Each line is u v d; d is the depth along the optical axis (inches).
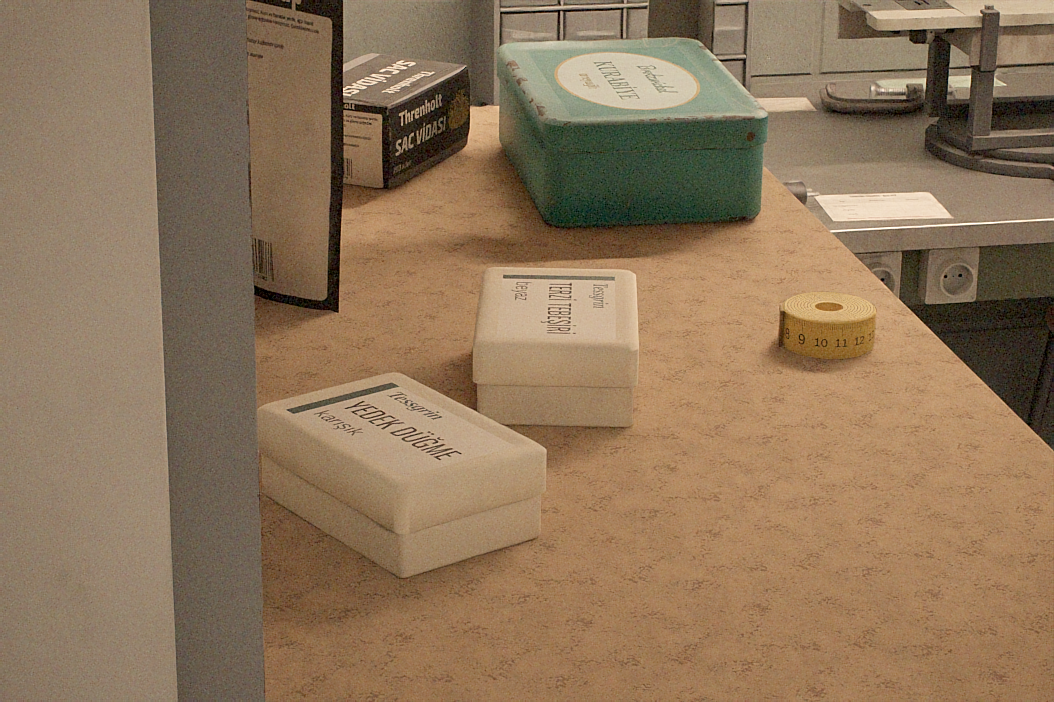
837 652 38.14
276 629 38.63
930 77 135.42
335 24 49.87
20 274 20.31
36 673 21.53
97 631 21.51
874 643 38.42
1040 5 130.11
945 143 133.41
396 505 39.76
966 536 42.03
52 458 20.90
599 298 48.03
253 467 30.54
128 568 21.37
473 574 40.49
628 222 57.16
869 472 44.46
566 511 42.78
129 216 20.32
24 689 21.56
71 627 21.45
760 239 56.49
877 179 129.43
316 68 50.32
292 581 40.18
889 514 42.82
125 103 20.00
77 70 19.84
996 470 44.60
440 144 61.46
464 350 49.83
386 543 40.35
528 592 39.91
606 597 39.78
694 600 39.71
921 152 134.07
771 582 40.34
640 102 57.95
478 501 40.62
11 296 20.36
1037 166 129.67
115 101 19.98
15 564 21.15
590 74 60.24
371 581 40.21
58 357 20.61
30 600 21.29
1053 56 129.76
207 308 29.74
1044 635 38.73
